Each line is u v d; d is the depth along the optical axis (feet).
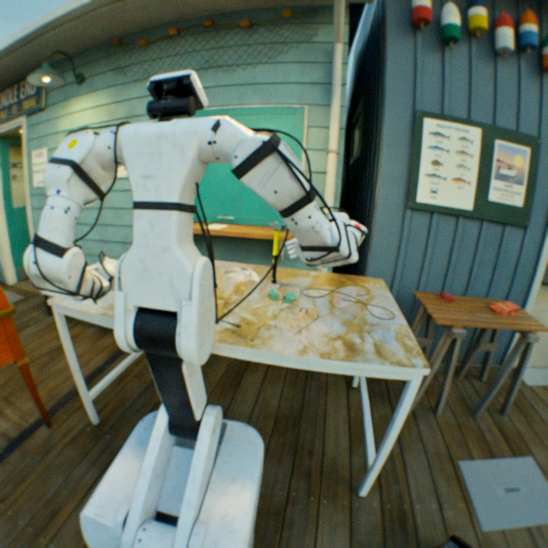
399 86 4.693
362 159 8.347
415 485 3.176
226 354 2.687
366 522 2.711
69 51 5.611
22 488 2.435
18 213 9.250
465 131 4.557
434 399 5.015
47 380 4.714
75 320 7.336
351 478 3.431
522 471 2.938
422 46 4.282
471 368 5.951
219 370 5.957
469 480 3.057
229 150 1.654
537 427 3.738
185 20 5.005
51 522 2.158
